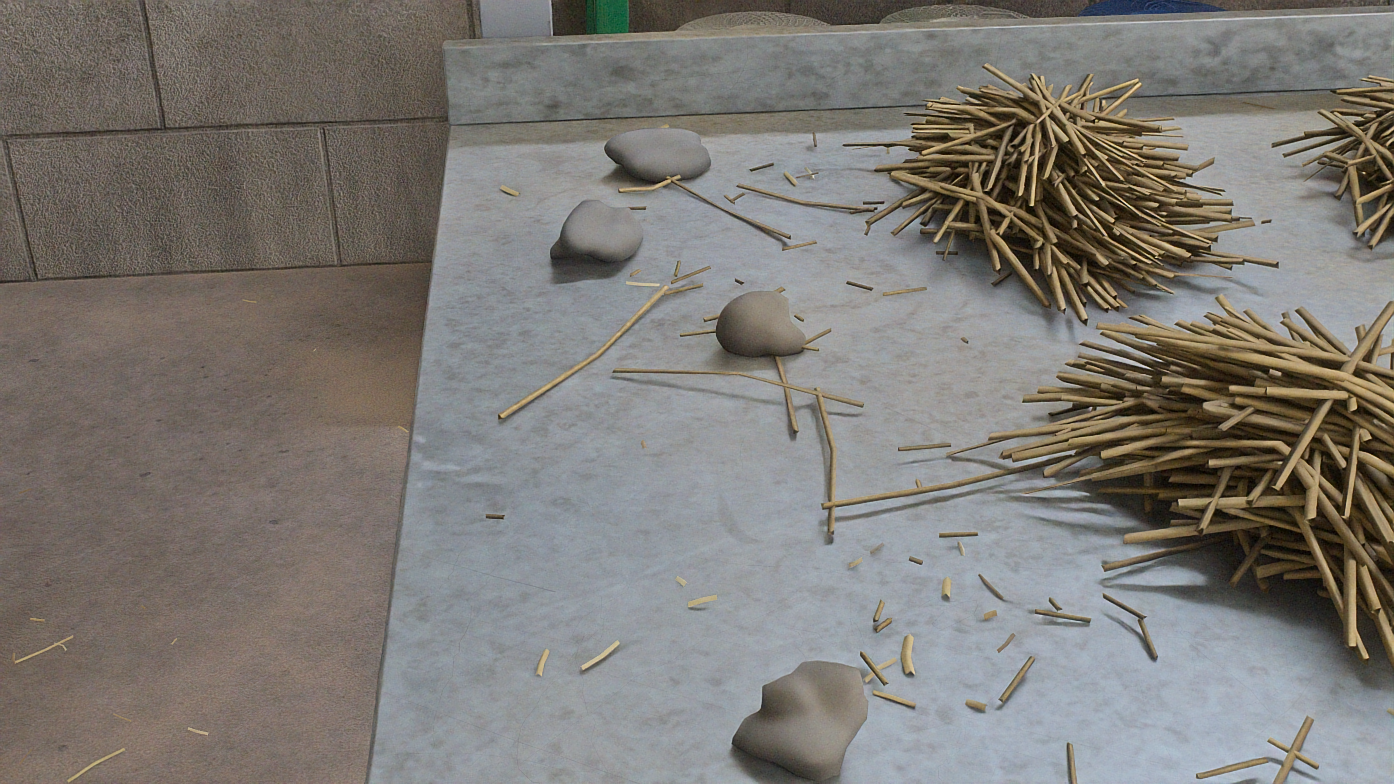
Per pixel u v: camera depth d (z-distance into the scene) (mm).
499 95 881
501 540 525
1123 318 664
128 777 1597
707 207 777
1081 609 488
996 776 423
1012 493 546
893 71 895
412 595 498
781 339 627
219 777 1595
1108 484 550
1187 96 917
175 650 1777
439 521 535
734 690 456
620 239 708
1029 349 640
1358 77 922
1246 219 756
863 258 721
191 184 2601
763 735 424
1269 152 835
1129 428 546
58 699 1705
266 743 1639
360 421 2228
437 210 2661
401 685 460
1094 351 638
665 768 428
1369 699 449
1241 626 479
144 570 1915
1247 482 505
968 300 681
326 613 1835
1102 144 703
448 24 2516
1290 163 821
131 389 2319
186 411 2259
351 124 2578
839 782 422
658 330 660
